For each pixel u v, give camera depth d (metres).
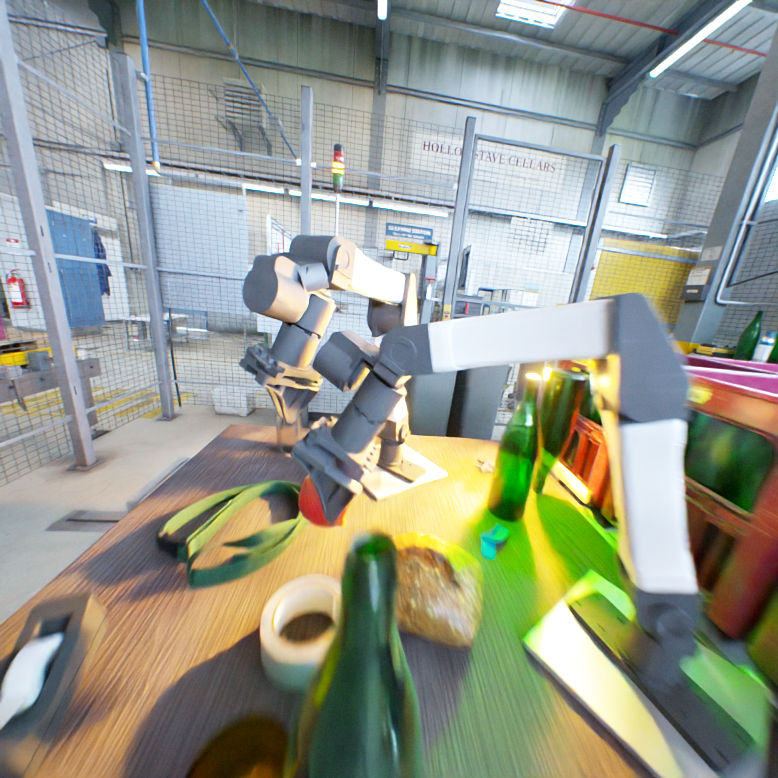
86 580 0.454
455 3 4.959
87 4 5.135
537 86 6.066
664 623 0.353
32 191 1.387
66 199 5.886
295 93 5.746
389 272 0.584
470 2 4.934
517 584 0.529
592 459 0.782
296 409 0.510
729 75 5.756
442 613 0.404
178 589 0.456
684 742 0.341
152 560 0.497
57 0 5.087
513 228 2.353
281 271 0.370
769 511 0.426
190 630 0.405
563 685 0.389
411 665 0.394
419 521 0.654
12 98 1.285
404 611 0.411
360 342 0.411
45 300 1.507
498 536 0.630
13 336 1.802
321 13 5.401
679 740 0.343
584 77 6.094
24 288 4.313
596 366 0.374
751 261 2.318
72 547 1.264
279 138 5.924
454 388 1.762
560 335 0.322
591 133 6.391
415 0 5.021
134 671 0.357
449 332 0.349
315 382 0.486
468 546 0.601
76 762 0.287
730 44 5.124
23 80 5.335
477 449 1.016
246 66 5.566
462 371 1.650
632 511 0.348
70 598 0.363
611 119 6.101
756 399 0.458
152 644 0.385
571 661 0.410
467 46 5.781
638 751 0.330
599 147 6.464
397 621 0.424
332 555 0.545
